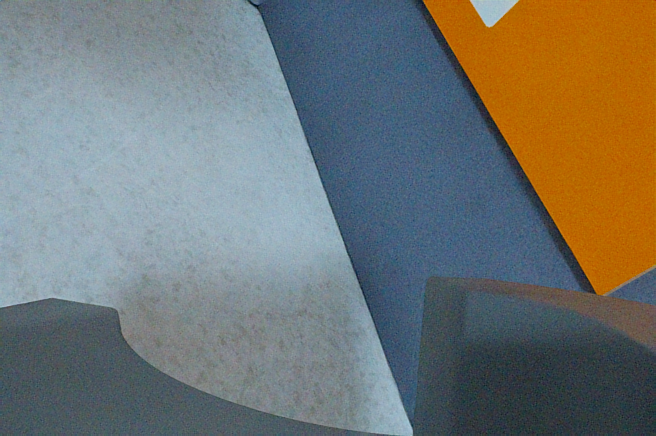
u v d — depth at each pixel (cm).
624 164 22.6
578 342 8.0
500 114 26.3
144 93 29.9
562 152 24.3
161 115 29.9
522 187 26.2
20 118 24.9
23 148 24.4
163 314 24.7
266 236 30.4
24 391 5.3
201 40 34.5
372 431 28.7
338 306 31.2
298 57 36.5
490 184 27.3
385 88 31.7
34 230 23.0
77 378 5.5
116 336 6.8
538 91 25.1
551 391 8.6
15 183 23.4
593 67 23.5
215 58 34.5
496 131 27.1
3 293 21.2
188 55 33.2
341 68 33.9
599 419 7.6
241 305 27.4
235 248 28.8
